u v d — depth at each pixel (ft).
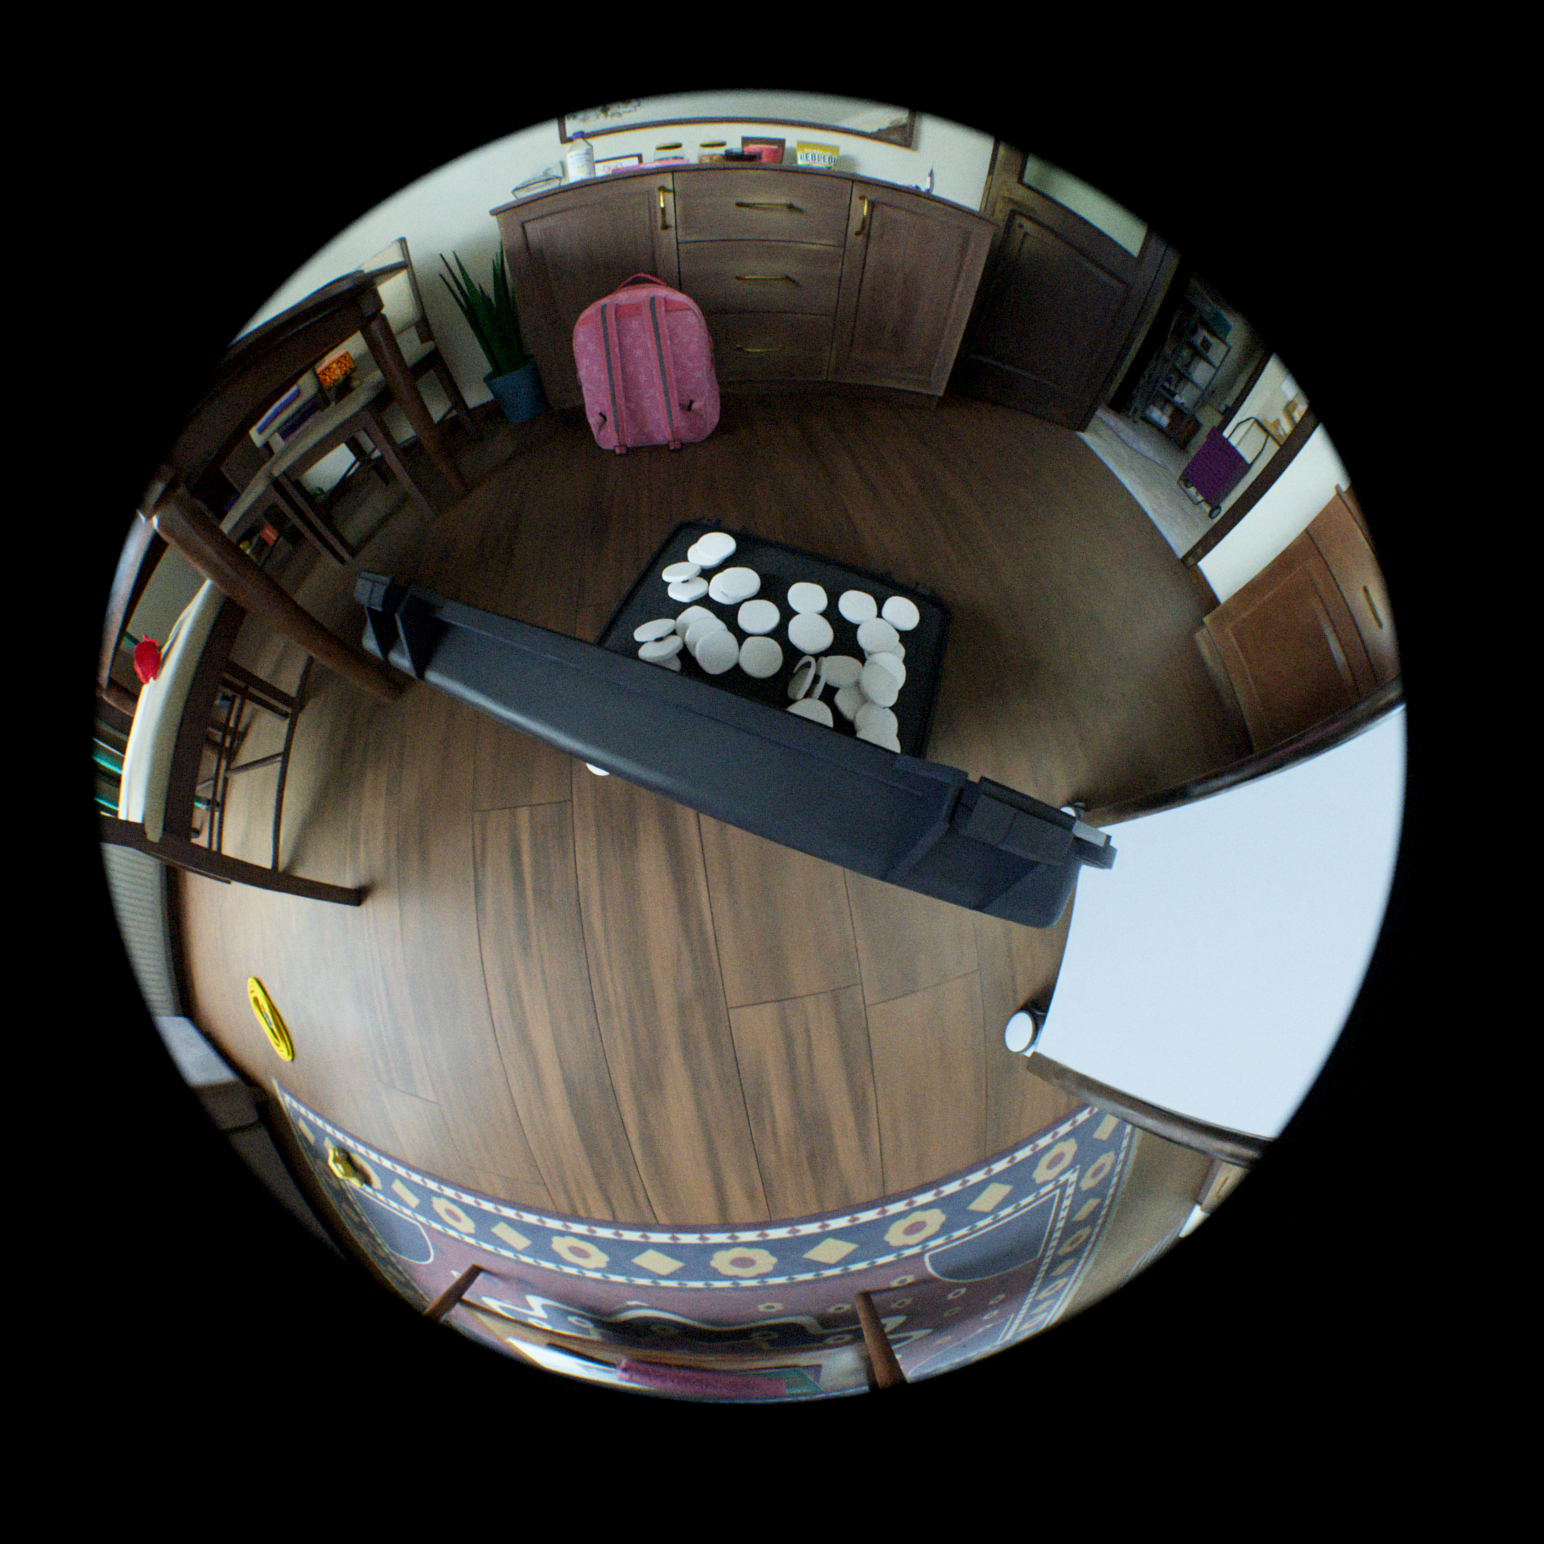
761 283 1.894
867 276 1.781
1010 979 1.562
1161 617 2.439
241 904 1.382
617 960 1.613
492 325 1.934
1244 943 0.441
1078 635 2.261
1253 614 1.494
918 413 3.243
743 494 2.568
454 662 0.519
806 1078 1.436
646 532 2.431
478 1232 0.786
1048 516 2.732
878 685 1.495
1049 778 1.911
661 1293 0.750
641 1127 1.319
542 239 1.020
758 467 2.695
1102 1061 0.793
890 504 2.584
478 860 1.733
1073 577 2.466
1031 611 2.300
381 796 1.815
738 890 1.733
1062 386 3.064
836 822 0.454
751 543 1.880
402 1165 0.919
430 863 1.709
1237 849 0.598
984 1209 0.981
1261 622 1.410
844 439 2.903
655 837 1.804
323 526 2.013
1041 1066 1.070
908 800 0.447
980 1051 1.439
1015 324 2.335
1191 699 2.149
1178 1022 0.563
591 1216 1.043
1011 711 2.040
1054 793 1.882
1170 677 2.206
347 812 1.766
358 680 1.650
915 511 2.572
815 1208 1.129
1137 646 2.280
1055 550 2.561
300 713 1.992
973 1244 0.842
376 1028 1.326
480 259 1.266
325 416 1.159
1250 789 0.590
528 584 2.298
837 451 2.819
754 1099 1.397
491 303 1.662
